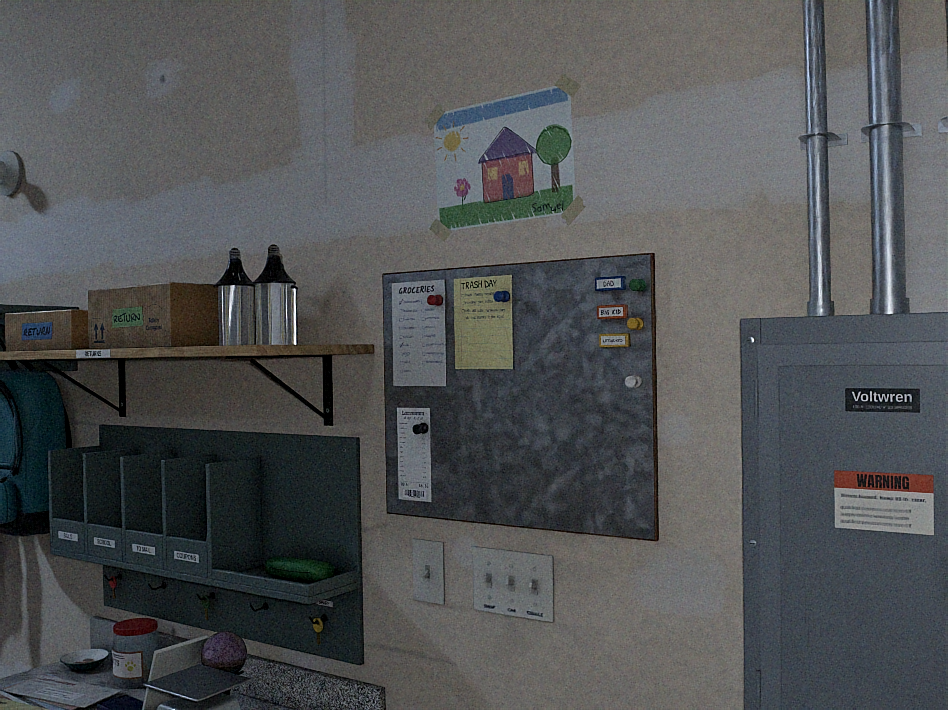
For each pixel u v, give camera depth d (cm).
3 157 243.9
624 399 147.3
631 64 147.1
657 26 144.6
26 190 242.1
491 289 160.6
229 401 199.5
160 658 172.2
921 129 123.9
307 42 185.7
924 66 123.5
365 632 179.3
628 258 146.6
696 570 142.3
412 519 172.5
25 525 221.6
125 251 218.9
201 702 155.8
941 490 113.8
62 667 214.0
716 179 139.8
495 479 160.9
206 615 199.9
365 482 178.7
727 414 139.4
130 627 201.6
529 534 158.7
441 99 167.6
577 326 151.8
